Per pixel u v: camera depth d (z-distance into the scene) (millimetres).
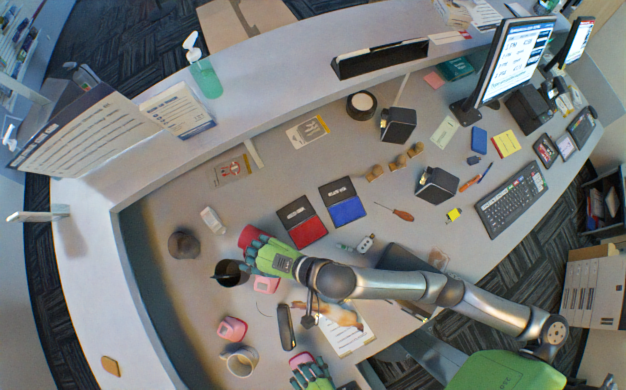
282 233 788
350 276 451
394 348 1377
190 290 696
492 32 815
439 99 1006
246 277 698
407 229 822
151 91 608
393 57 692
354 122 934
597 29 1331
